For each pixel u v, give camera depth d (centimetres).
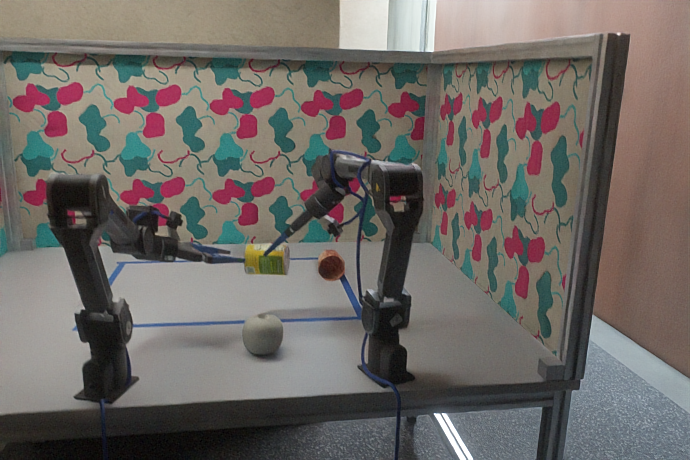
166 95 204.1
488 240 174.4
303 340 142.4
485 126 175.2
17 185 203.7
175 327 147.7
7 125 195.9
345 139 217.6
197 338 142.0
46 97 198.3
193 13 204.1
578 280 121.2
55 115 200.1
